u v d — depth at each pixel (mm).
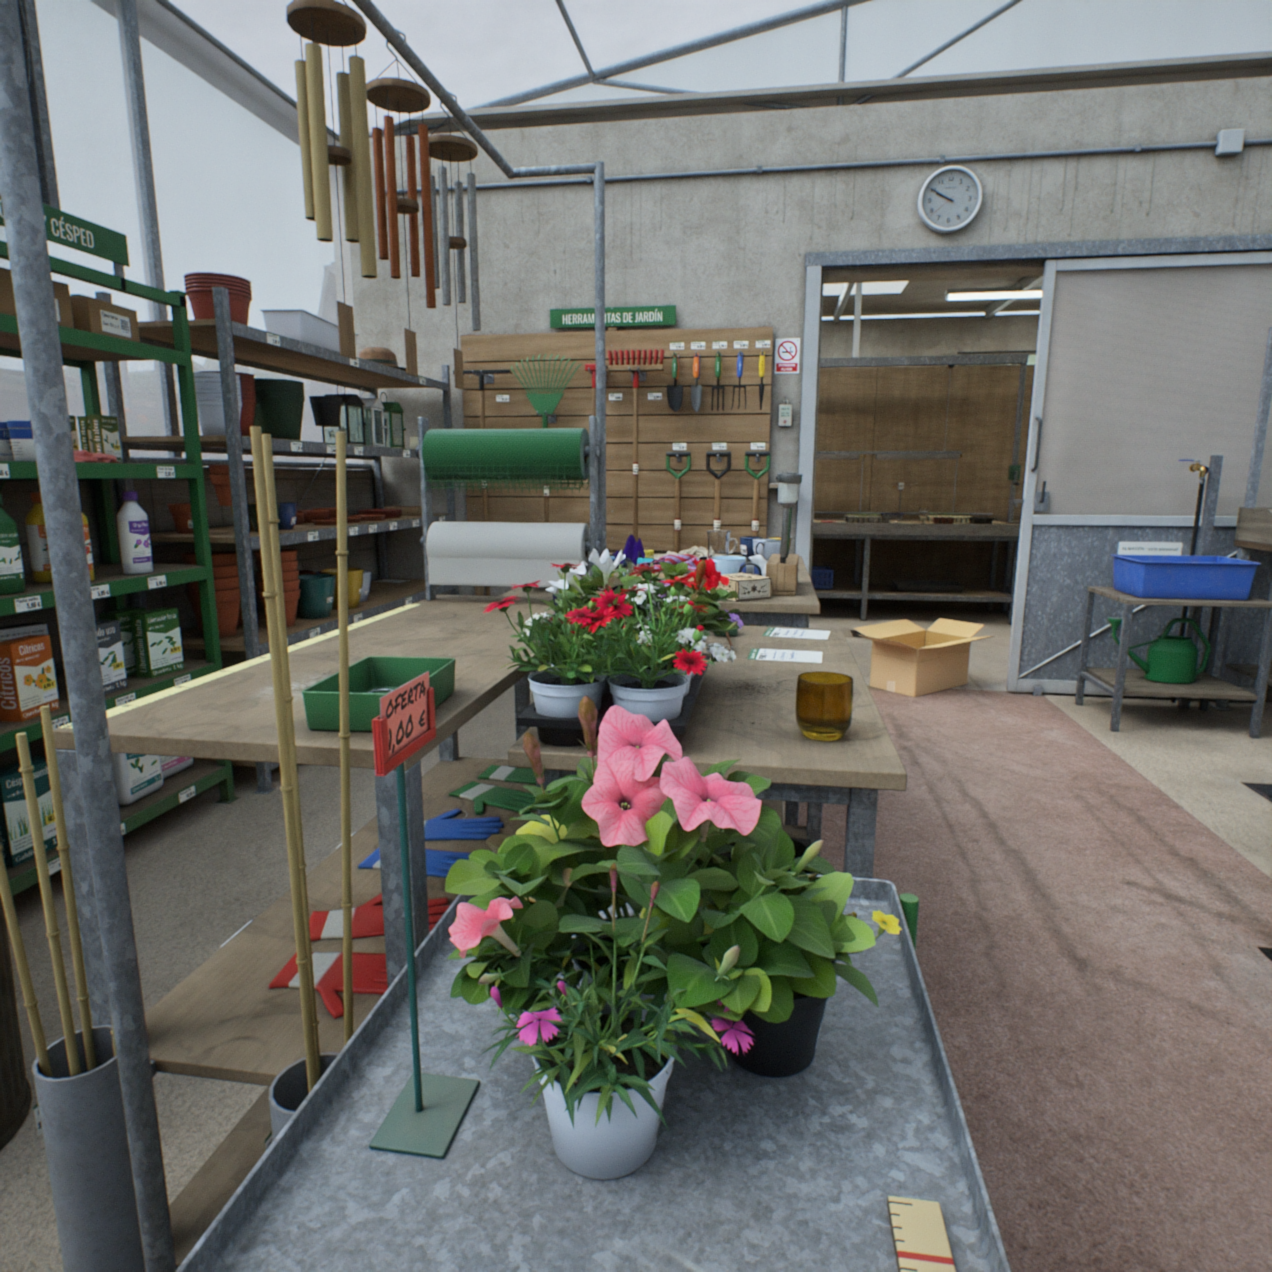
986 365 6950
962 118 4042
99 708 755
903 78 4051
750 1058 694
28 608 2128
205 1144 1446
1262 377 3893
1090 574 4299
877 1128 641
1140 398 4109
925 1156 615
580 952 702
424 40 3801
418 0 3514
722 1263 531
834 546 7435
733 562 2478
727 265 4346
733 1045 586
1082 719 3997
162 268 3209
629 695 1078
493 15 3717
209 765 2938
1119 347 4081
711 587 1251
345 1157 613
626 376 4495
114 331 2502
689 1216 565
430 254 1363
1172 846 2622
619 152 4328
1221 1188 1360
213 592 2840
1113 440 4165
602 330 1911
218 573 3028
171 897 2293
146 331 2866
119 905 788
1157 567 3697
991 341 9447
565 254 4470
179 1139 1457
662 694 1075
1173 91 3880
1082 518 4239
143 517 2549
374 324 4715
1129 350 4077
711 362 4409
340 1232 552
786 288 4320
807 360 4300
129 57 3032
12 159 658
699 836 619
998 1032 1742
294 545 4032
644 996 688
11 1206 1323
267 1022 1130
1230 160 3894
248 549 2896
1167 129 3912
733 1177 596
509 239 4503
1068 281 4063
